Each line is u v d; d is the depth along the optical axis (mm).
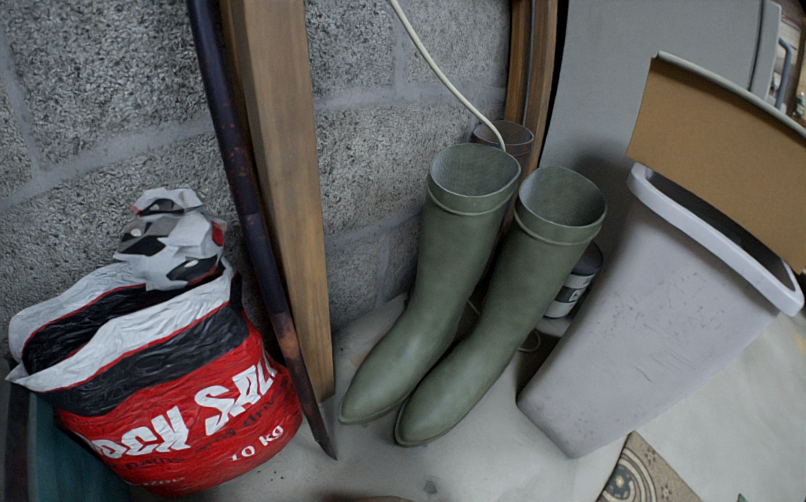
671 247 163
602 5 315
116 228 286
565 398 334
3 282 230
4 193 196
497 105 521
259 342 298
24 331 215
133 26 194
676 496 185
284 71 207
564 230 248
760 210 89
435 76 401
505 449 388
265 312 484
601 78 407
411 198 525
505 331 369
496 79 478
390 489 372
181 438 263
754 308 80
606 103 423
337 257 504
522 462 362
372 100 371
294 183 262
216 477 353
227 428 302
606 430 267
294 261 306
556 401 351
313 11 267
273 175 248
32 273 249
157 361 226
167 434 254
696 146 148
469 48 402
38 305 220
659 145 191
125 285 276
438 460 397
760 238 93
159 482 302
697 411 282
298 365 315
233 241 378
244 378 298
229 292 264
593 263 483
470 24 373
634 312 216
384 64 349
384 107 388
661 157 194
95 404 209
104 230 279
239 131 220
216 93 201
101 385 207
